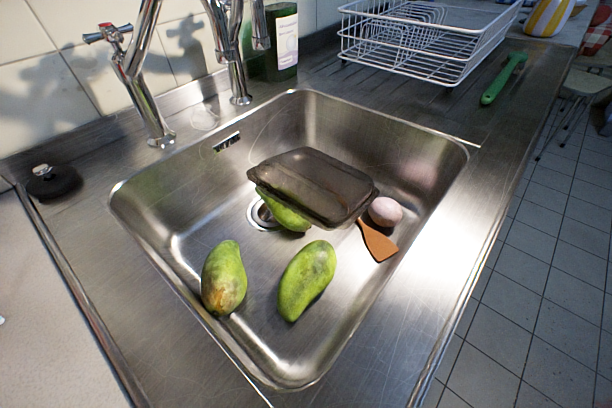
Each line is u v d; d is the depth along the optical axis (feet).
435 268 0.950
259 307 1.423
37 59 1.191
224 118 1.709
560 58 2.196
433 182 1.683
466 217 1.102
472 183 1.236
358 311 1.355
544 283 3.892
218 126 1.646
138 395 0.710
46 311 0.889
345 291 1.468
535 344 3.357
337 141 2.066
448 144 1.510
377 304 0.870
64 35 1.220
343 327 1.322
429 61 2.290
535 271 4.023
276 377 1.162
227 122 1.677
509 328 3.493
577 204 4.888
